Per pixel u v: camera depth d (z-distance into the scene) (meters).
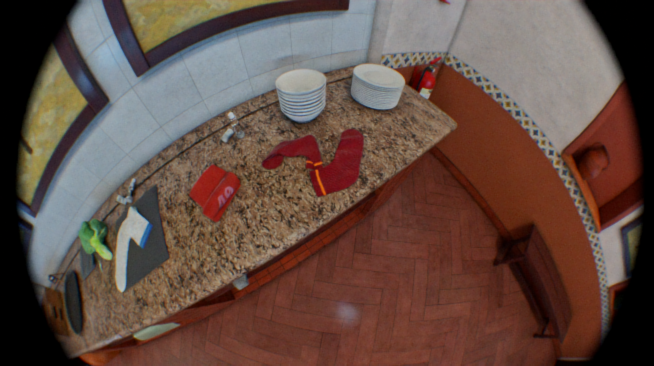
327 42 0.620
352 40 0.670
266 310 1.003
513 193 1.038
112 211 0.368
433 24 0.667
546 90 0.462
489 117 0.983
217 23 0.309
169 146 0.516
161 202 0.407
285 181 0.459
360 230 1.315
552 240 0.714
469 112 1.123
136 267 0.295
